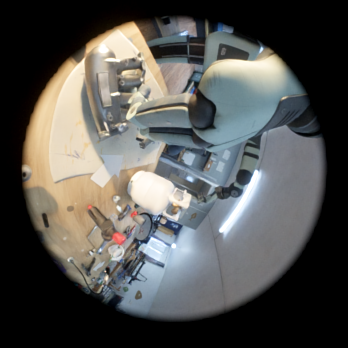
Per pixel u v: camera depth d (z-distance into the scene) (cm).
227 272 49.2
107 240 14.3
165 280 145.9
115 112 11.1
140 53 7.1
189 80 171.3
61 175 7.9
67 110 5.1
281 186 52.3
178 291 68.5
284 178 50.3
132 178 37.8
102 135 11.1
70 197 10.7
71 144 9.0
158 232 453.6
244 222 92.1
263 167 98.5
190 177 849.1
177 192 47.7
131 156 31.6
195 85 189.9
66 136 7.2
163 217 453.8
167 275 168.4
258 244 45.3
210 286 44.1
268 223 50.2
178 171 853.3
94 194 19.2
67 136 7.5
